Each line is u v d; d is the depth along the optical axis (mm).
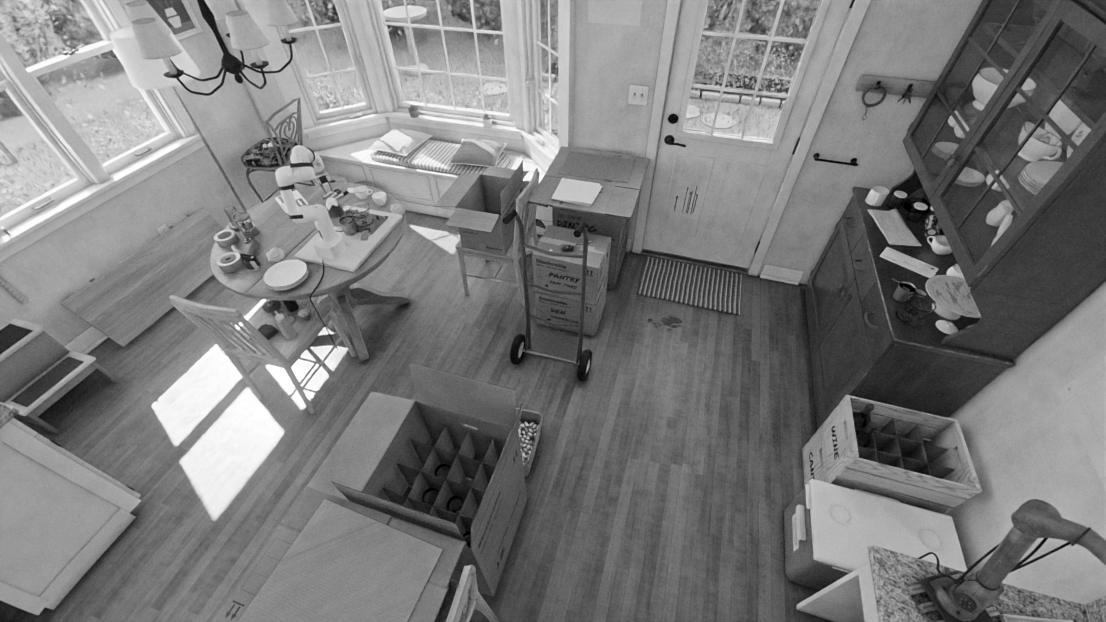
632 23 2578
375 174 3954
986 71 2114
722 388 2799
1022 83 1682
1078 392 1458
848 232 2736
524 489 2199
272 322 2584
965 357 1896
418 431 2001
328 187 2990
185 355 3002
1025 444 1733
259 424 2648
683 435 2585
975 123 1889
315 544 1388
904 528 1894
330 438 2586
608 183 2847
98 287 2941
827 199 2938
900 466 1983
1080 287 1590
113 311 2987
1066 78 1609
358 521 1435
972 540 1883
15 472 1762
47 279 2765
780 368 2897
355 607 1275
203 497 2359
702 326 3146
